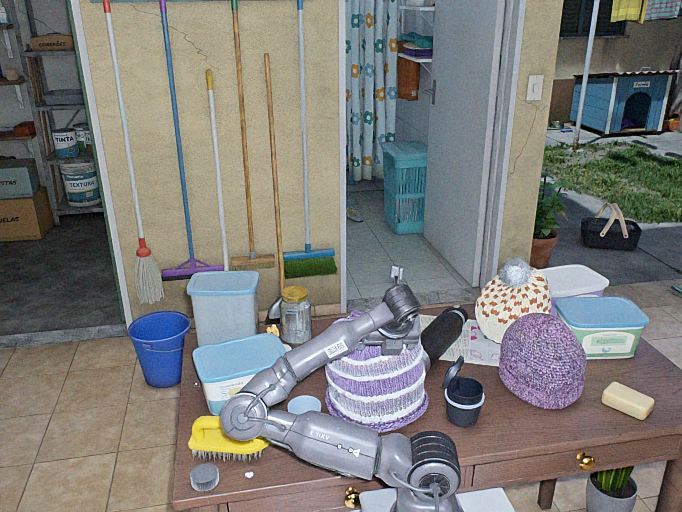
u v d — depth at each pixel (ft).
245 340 4.426
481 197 10.785
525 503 6.696
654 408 4.191
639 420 4.077
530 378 4.199
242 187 9.422
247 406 2.969
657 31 24.639
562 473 4.178
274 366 3.077
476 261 11.293
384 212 15.407
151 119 8.767
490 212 10.662
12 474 7.173
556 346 4.105
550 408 4.188
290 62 8.821
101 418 8.100
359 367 3.829
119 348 9.688
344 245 10.135
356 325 3.111
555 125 24.399
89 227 14.683
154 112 8.737
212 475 3.561
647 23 24.424
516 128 9.904
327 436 2.989
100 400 8.458
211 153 9.124
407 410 3.956
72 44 13.462
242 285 4.630
